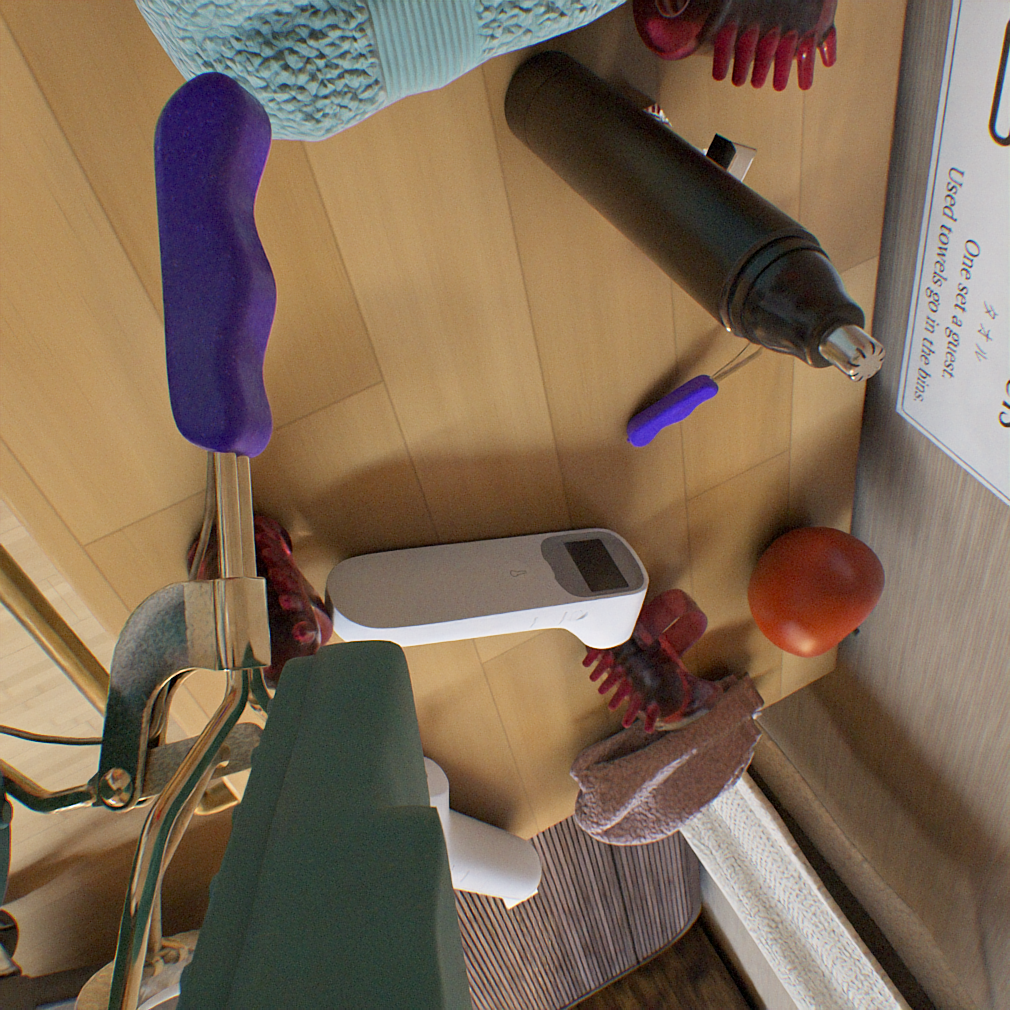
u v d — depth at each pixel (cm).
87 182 26.2
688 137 29.5
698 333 39.4
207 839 186.0
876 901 59.8
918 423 45.9
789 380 43.5
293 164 28.3
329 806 7.3
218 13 17.5
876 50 34.6
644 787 52.5
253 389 10.6
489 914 108.3
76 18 23.8
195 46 18.2
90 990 9.6
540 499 41.4
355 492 36.8
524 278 34.1
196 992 5.8
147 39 24.8
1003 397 39.9
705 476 45.2
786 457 46.9
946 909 66.8
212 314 10.3
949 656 52.5
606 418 40.1
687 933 145.8
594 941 126.1
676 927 135.5
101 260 27.6
